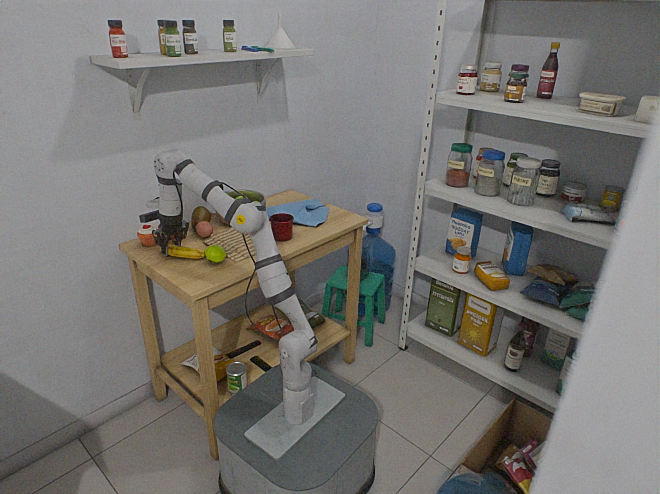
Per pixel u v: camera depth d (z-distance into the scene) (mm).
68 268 1616
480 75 2042
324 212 2002
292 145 2190
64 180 1513
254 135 2010
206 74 1754
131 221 1729
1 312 1504
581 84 1803
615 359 443
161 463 1758
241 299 2279
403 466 1771
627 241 404
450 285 2170
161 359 1973
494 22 1950
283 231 1729
